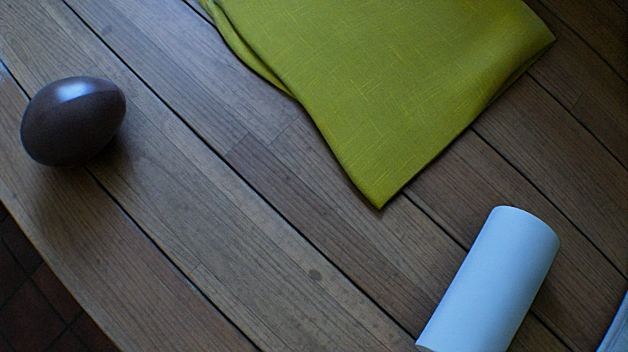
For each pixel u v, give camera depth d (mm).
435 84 412
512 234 336
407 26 426
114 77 412
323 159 398
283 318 366
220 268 374
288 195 390
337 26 424
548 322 368
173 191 388
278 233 382
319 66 412
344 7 429
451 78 412
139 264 373
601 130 411
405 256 380
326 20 425
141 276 371
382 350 361
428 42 422
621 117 416
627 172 402
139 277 370
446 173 397
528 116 412
